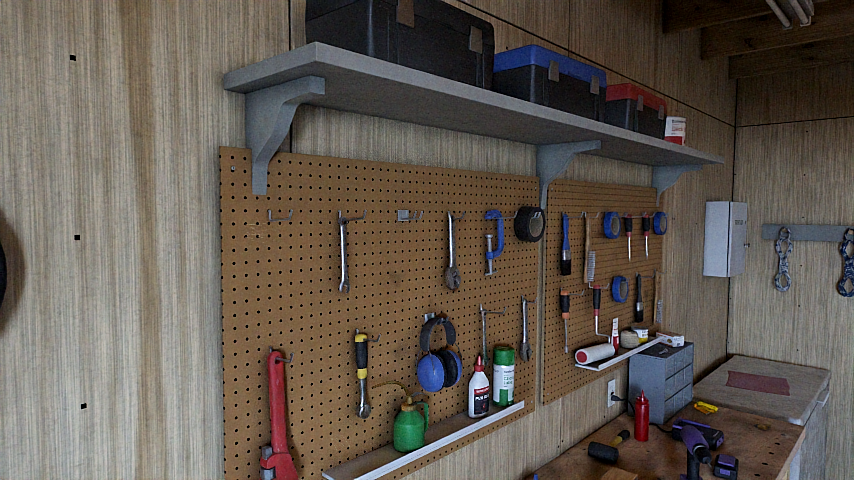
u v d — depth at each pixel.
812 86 3.432
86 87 0.859
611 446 2.076
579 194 2.049
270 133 0.999
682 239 3.024
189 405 1.004
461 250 1.539
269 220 1.076
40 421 0.833
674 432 2.206
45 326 0.833
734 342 3.793
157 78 0.937
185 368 0.996
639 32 2.457
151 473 0.959
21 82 0.797
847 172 3.327
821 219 3.426
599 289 2.104
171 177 0.962
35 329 0.824
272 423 1.079
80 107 0.854
